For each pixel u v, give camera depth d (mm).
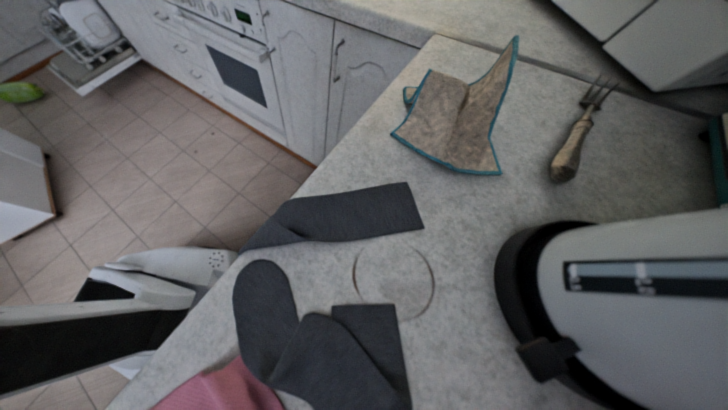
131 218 1253
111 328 408
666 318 108
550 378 138
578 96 287
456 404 166
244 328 193
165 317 521
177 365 186
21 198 1118
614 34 291
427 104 251
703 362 99
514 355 177
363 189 245
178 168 1384
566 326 149
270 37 640
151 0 902
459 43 347
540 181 239
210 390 160
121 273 667
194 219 1229
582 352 144
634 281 120
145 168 1399
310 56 602
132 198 1309
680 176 233
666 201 223
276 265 216
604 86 281
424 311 193
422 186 245
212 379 162
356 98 613
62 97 1743
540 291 166
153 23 1057
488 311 191
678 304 105
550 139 262
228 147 1434
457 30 361
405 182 246
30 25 1733
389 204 235
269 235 221
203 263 743
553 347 145
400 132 274
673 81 250
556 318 154
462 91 227
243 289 207
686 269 106
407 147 268
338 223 230
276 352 184
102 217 1266
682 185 229
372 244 221
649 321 113
